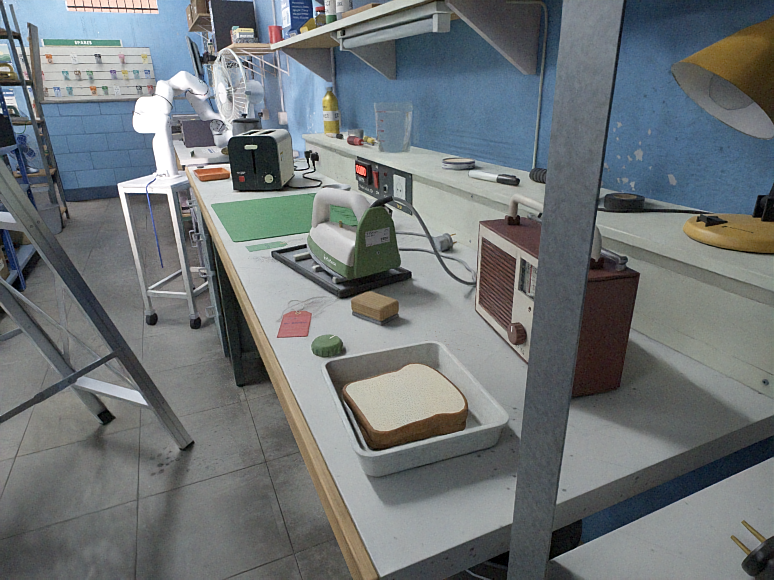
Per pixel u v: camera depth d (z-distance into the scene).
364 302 0.768
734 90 0.637
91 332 2.683
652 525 0.410
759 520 0.413
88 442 1.847
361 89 2.035
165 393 2.133
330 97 2.082
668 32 0.812
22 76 4.239
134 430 1.906
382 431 0.482
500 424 0.480
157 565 1.365
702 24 0.761
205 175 1.939
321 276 0.936
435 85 1.502
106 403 2.074
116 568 1.359
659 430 0.521
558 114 0.248
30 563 1.379
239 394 2.115
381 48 1.673
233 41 3.275
